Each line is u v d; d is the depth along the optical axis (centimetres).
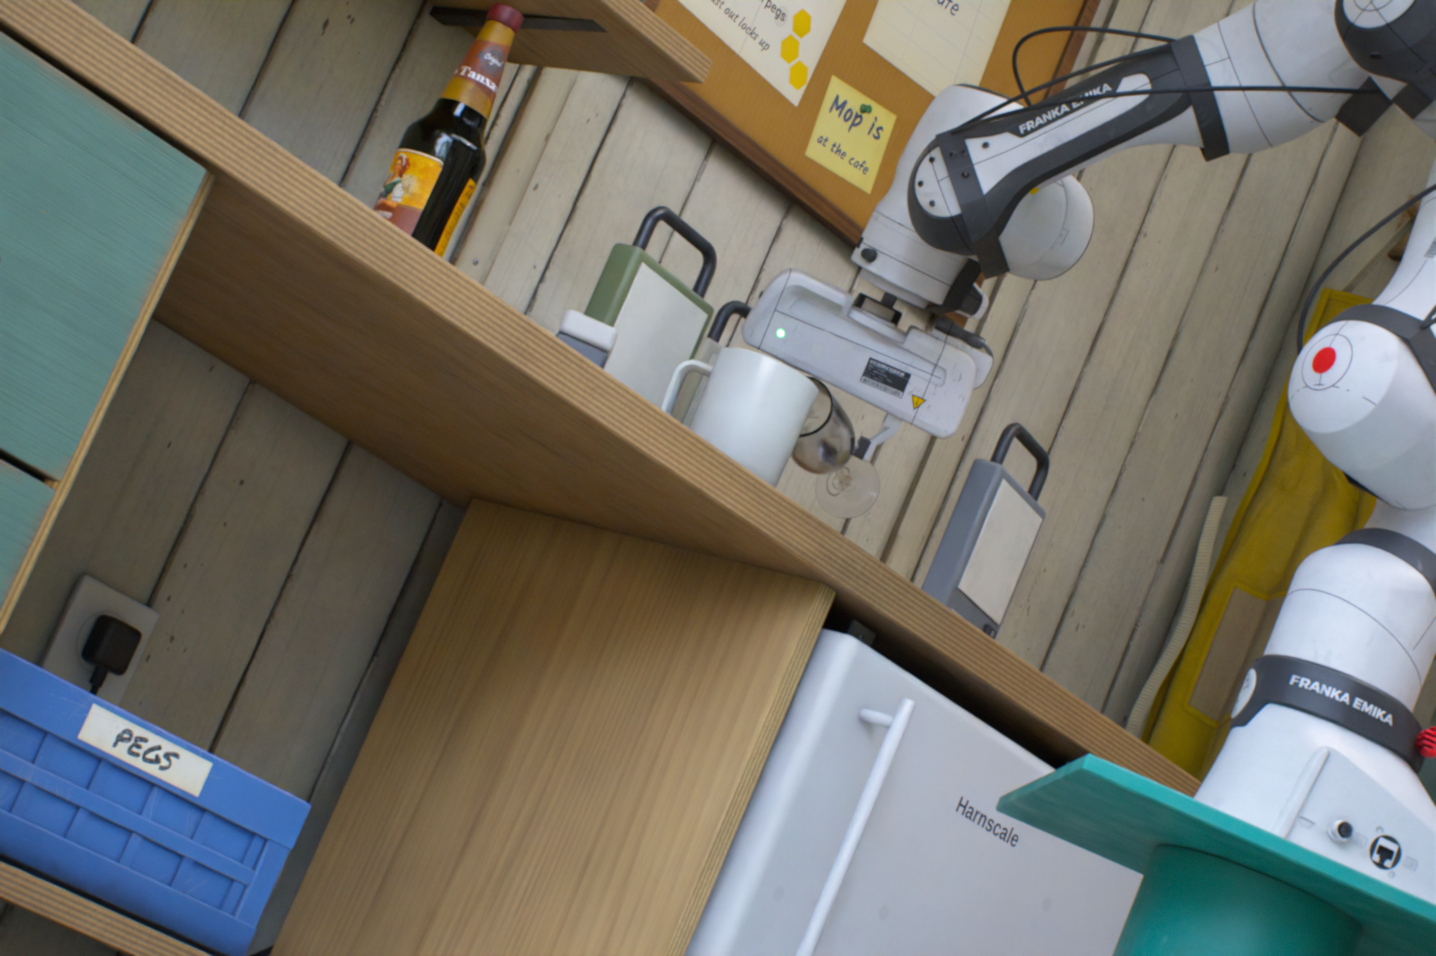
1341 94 268.4
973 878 278.9
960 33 335.4
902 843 272.0
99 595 274.6
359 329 245.4
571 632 278.2
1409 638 239.9
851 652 264.6
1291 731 237.7
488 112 266.5
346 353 255.7
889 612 266.7
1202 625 364.0
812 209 324.0
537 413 247.6
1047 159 272.0
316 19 282.4
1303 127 271.5
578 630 277.8
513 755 276.5
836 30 323.4
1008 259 280.4
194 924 231.4
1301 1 267.6
